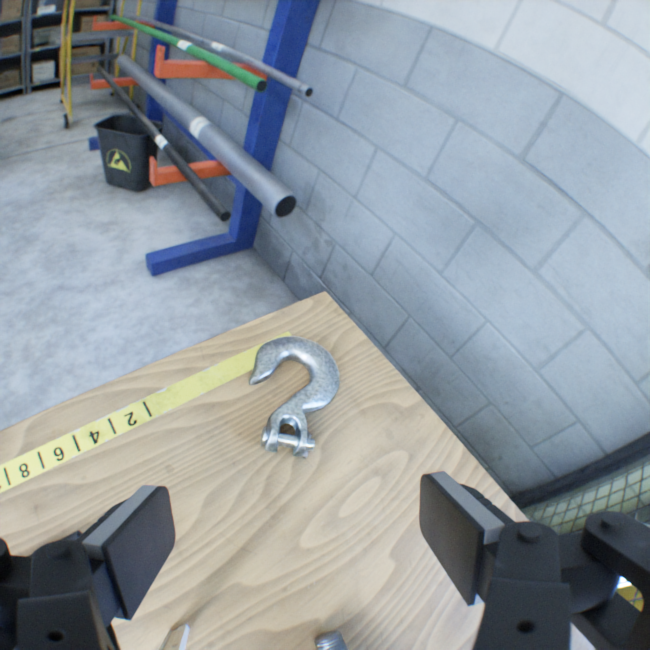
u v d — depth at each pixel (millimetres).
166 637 134
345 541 230
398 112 879
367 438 295
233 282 1537
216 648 155
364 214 1125
